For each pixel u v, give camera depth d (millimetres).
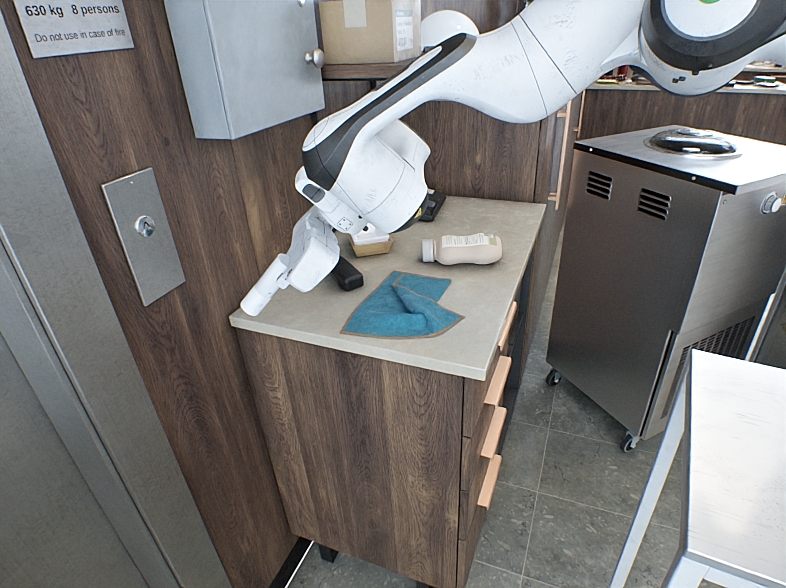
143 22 667
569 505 1529
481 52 497
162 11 693
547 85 495
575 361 1844
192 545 917
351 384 913
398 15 953
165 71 716
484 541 1438
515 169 1389
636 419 1623
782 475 536
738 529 483
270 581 1250
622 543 1406
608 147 1470
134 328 738
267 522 1194
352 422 969
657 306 1428
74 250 614
